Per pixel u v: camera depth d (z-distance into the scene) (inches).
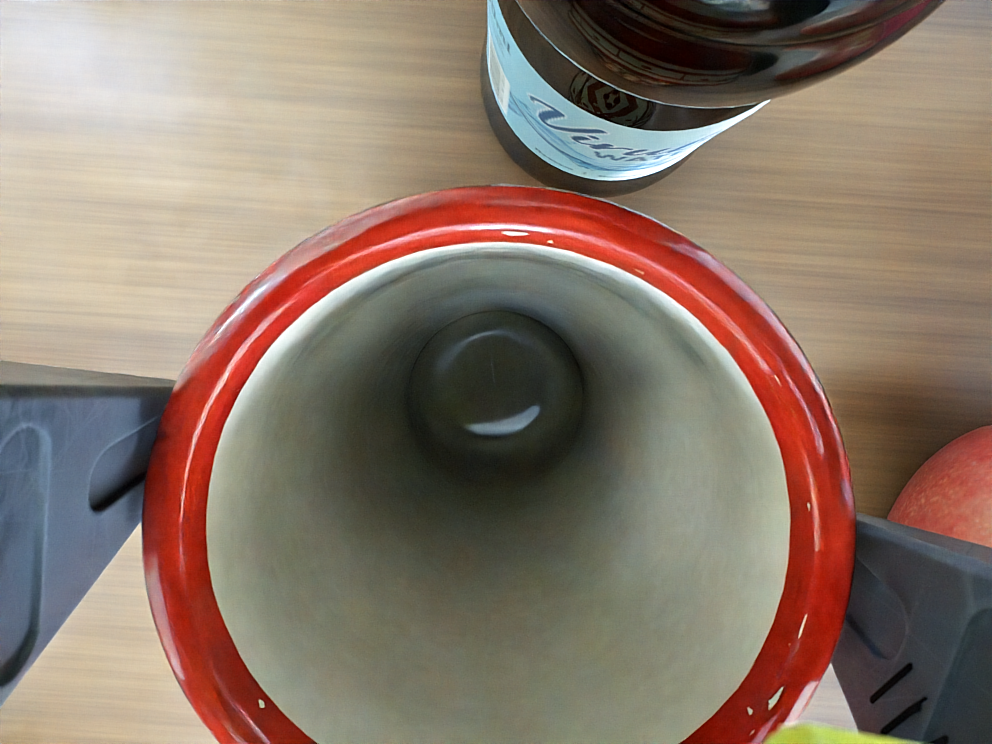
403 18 7.07
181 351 7.57
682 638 3.83
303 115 7.21
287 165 7.29
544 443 7.22
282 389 3.80
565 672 4.24
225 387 3.01
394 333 4.96
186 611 3.08
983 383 7.49
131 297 7.50
